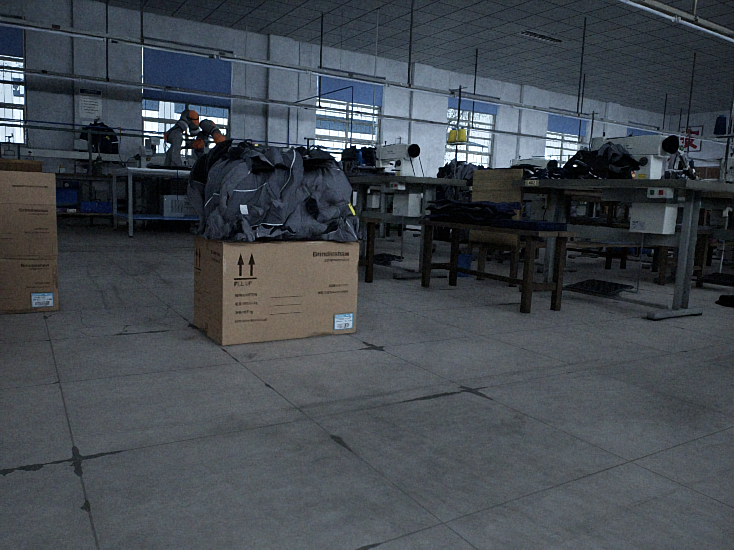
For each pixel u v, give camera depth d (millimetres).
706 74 14194
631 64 13626
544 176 3710
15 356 1940
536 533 1027
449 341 2430
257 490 1136
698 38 11302
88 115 10856
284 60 12692
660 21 10417
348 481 1190
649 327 2901
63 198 8609
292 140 13187
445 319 2882
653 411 1681
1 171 2487
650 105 18781
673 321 3088
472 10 10362
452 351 2269
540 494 1168
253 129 12678
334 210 2336
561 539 1011
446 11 10486
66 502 1057
